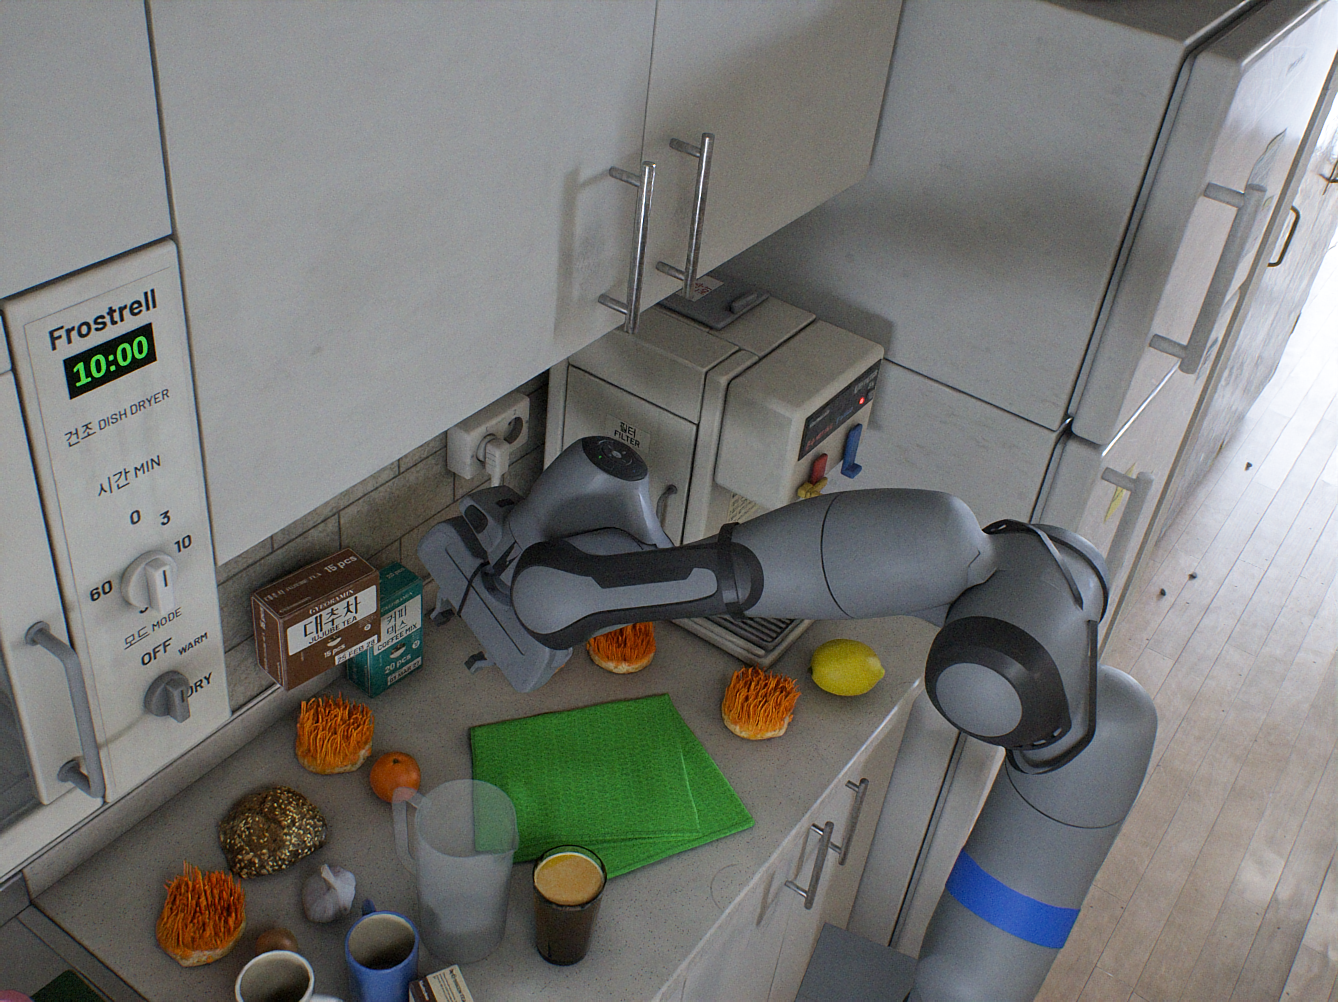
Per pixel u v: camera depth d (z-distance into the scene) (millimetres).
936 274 1741
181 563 962
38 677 896
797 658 1871
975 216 1674
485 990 1421
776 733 1745
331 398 1029
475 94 1020
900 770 2174
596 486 1296
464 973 1434
